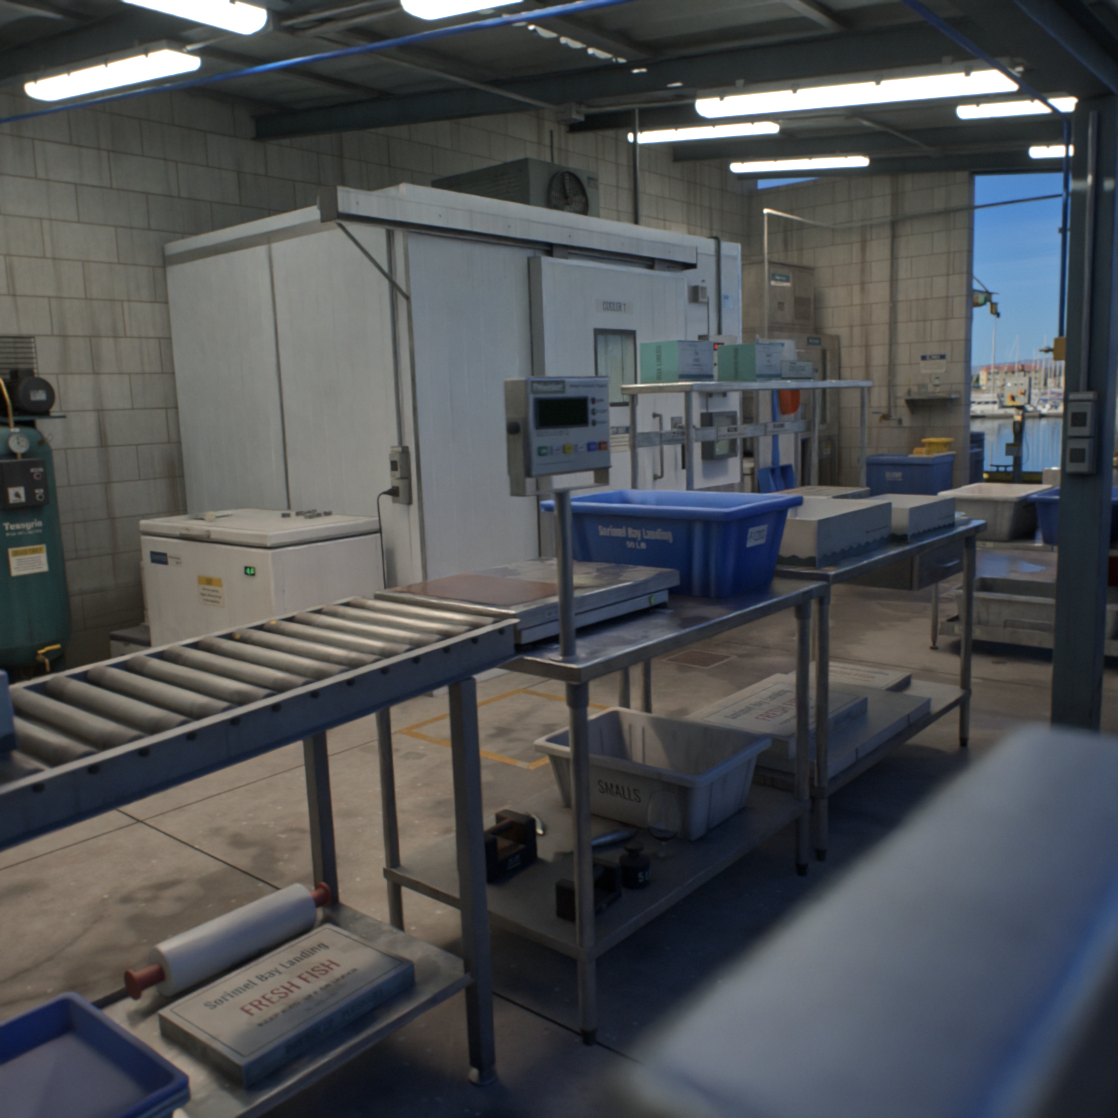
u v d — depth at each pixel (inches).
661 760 119.47
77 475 220.29
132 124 223.55
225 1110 65.79
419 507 186.02
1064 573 139.37
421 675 74.63
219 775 153.80
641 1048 85.47
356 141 269.73
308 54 191.38
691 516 100.45
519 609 83.58
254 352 212.96
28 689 71.18
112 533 227.21
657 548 105.57
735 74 163.23
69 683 70.26
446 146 293.93
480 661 79.26
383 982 77.43
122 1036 68.33
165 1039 73.55
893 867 10.18
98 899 115.22
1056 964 8.35
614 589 92.32
